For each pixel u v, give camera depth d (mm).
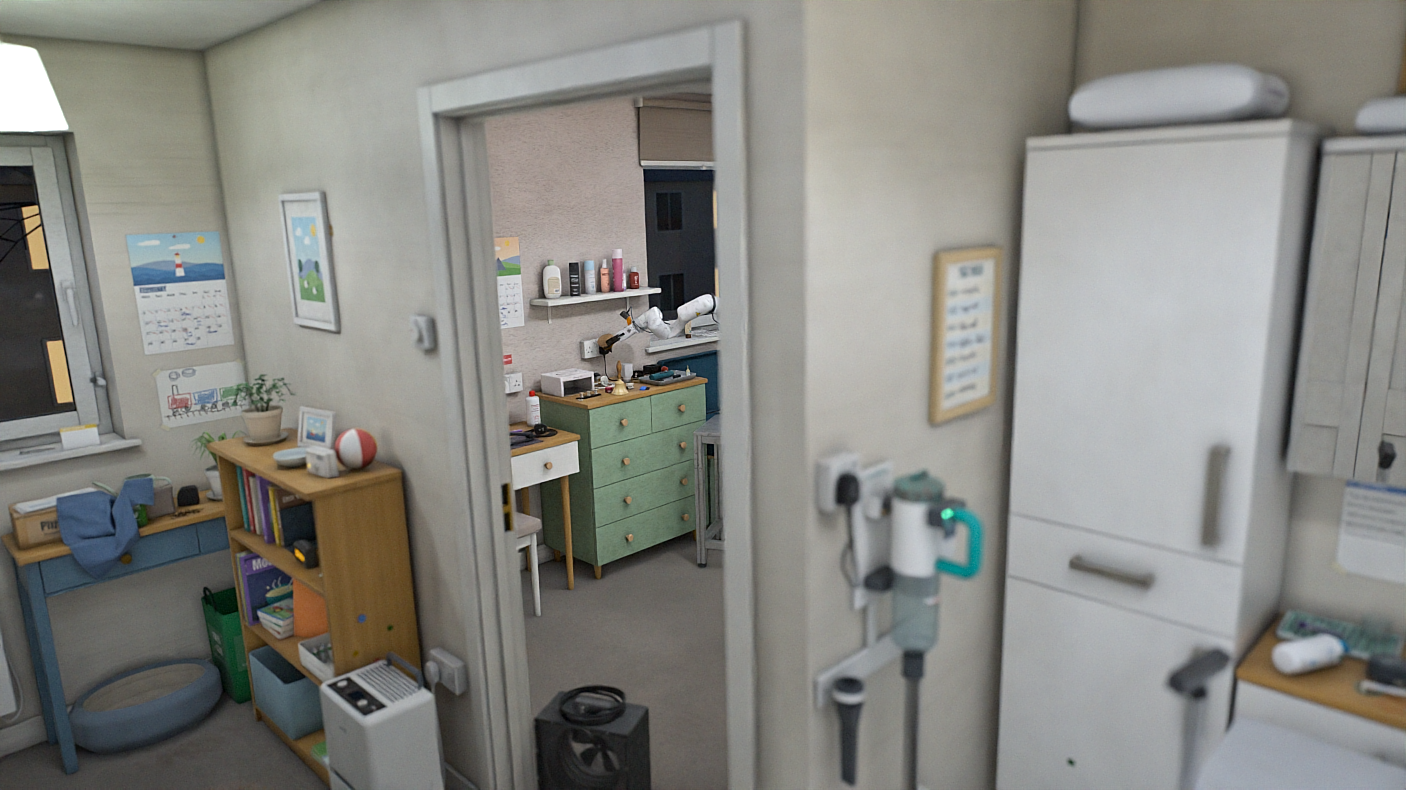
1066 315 1868
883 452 1737
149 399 3251
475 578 2463
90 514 2934
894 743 1917
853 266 1589
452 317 2310
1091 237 1806
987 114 1848
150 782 2905
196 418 3369
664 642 3733
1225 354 1672
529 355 4390
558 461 4050
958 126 1775
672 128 4821
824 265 1530
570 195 4438
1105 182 1769
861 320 1628
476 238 2307
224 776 2925
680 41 1585
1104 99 1760
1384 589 1853
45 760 3038
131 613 3301
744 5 1493
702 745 3021
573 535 4398
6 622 3036
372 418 2760
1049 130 2054
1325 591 1928
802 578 1621
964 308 1856
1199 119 1667
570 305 4525
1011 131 1929
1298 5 1787
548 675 3497
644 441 4408
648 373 4805
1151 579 1825
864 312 1631
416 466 2609
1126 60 2024
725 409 1662
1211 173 1637
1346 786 1473
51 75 2929
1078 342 1860
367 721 2353
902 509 1619
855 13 1500
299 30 2658
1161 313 1738
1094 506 1895
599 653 3657
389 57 2323
